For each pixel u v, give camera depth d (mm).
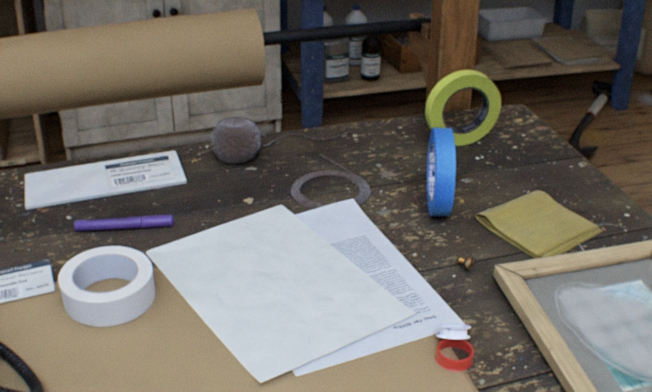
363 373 855
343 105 3538
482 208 1141
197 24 1358
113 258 976
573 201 1159
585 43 3658
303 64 3024
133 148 3156
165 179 1192
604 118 3470
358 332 908
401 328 917
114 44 1314
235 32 1364
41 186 1175
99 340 893
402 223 1106
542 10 3940
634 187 2953
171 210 1131
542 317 899
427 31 1474
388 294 970
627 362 846
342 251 1047
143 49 1324
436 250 1052
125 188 1171
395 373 855
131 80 1333
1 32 3207
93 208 1134
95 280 984
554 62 3432
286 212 1126
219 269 1011
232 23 1370
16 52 1277
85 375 843
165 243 1061
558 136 1340
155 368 857
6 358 848
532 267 975
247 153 1228
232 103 3134
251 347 887
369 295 968
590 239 1077
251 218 1113
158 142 3175
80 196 1151
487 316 936
